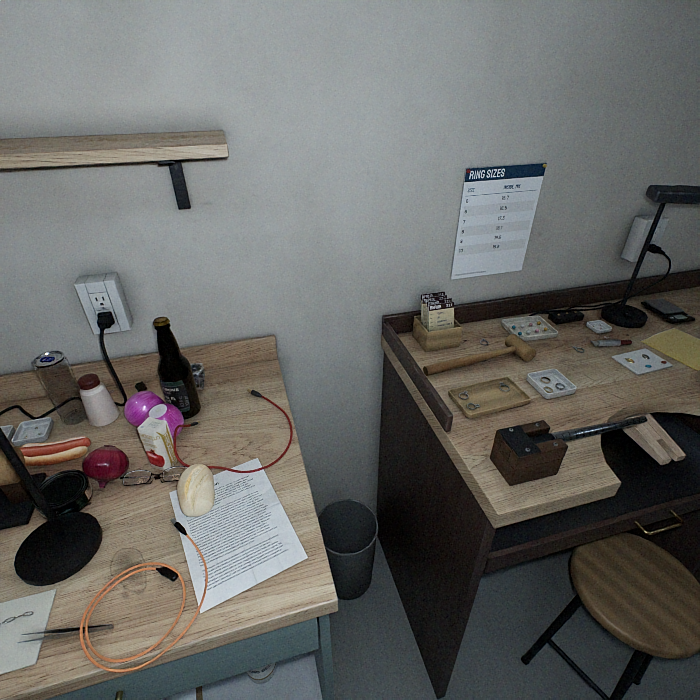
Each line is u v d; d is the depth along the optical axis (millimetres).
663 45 979
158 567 676
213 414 965
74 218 848
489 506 752
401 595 1485
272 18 764
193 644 592
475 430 891
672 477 1096
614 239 1247
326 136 891
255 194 915
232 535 718
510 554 887
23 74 716
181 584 654
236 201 912
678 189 879
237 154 864
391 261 1089
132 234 892
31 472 833
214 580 657
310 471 1433
